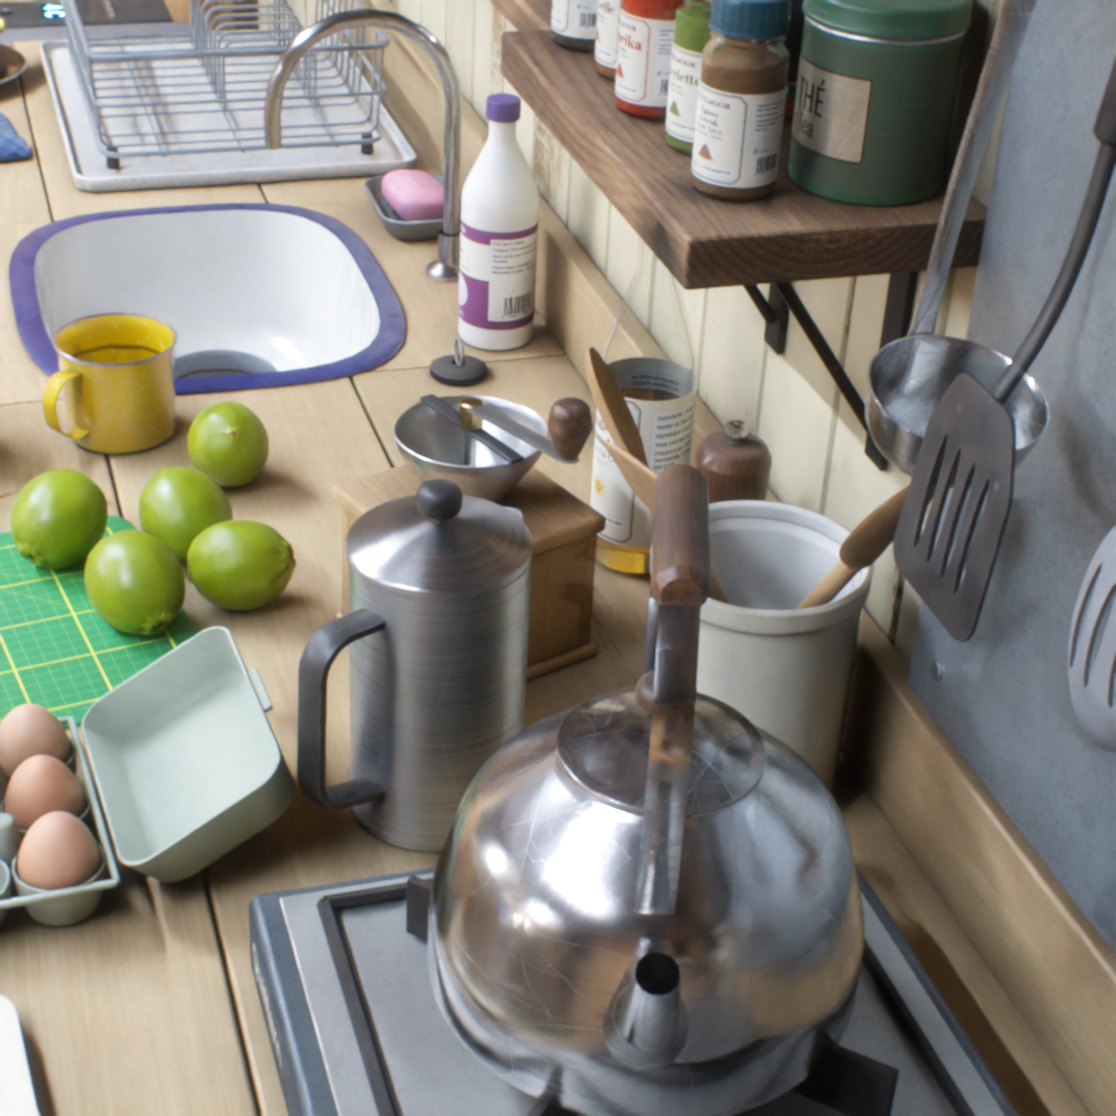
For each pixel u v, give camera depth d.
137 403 1.496
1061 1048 1.010
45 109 2.163
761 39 0.965
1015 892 1.038
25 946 1.058
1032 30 0.937
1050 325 0.789
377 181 1.974
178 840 1.056
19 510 1.345
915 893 1.128
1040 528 0.981
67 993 1.030
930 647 1.112
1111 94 0.747
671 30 1.080
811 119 1.009
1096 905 0.971
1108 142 0.751
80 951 1.056
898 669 1.168
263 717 1.095
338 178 2.031
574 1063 0.824
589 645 1.309
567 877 0.816
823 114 1.001
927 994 0.970
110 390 1.484
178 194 1.973
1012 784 1.038
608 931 0.806
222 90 2.161
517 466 1.215
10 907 1.037
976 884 1.080
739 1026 0.819
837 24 0.975
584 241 1.688
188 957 1.056
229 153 2.066
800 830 0.843
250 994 1.035
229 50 1.956
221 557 1.304
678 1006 0.756
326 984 0.953
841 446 1.235
